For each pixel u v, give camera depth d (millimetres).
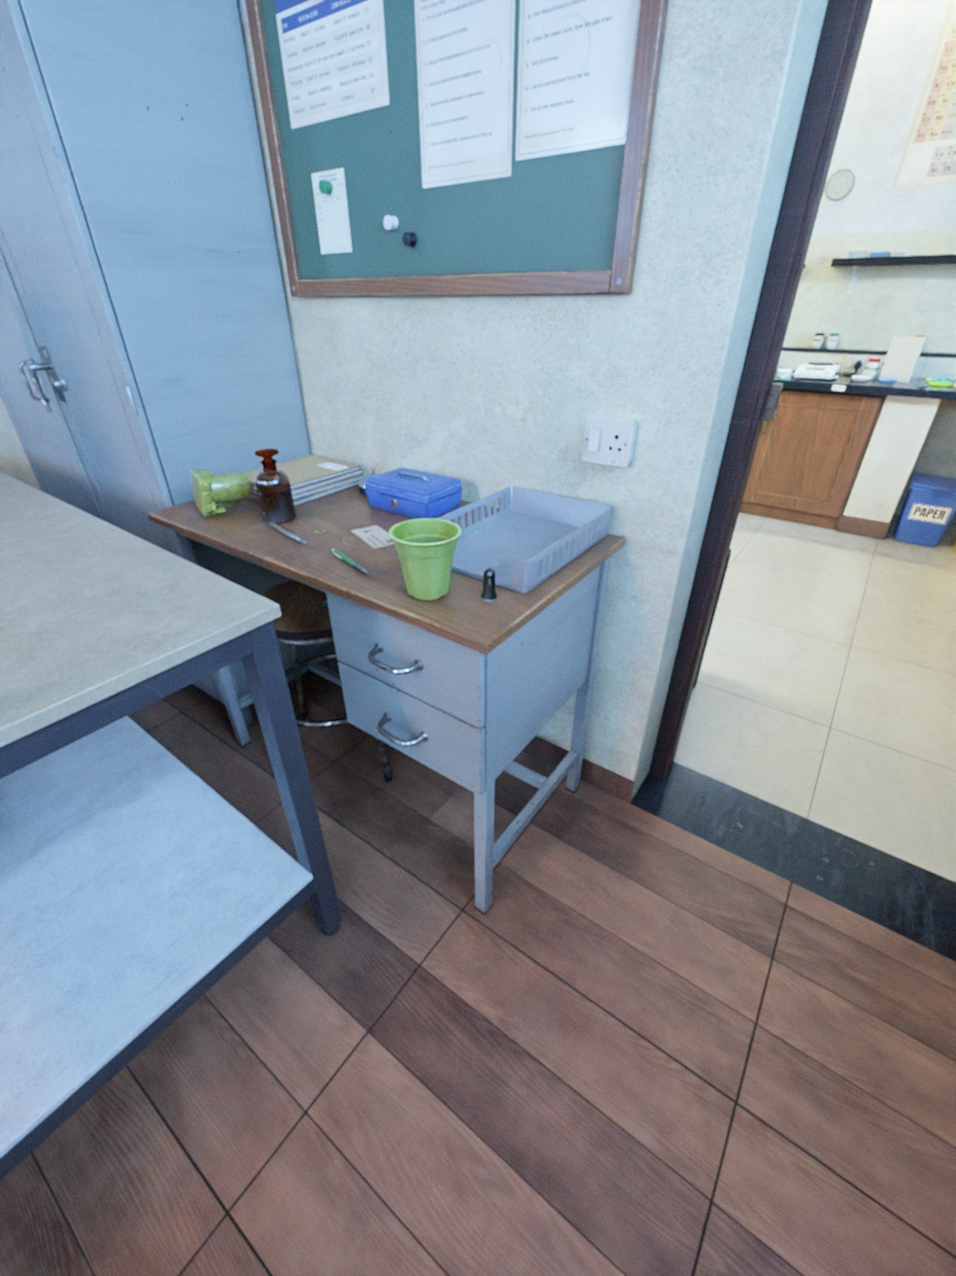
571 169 921
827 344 3260
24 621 742
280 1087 964
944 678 1990
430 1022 1050
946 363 2984
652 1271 780
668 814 1470
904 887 1286
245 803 1509
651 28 777
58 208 1070
